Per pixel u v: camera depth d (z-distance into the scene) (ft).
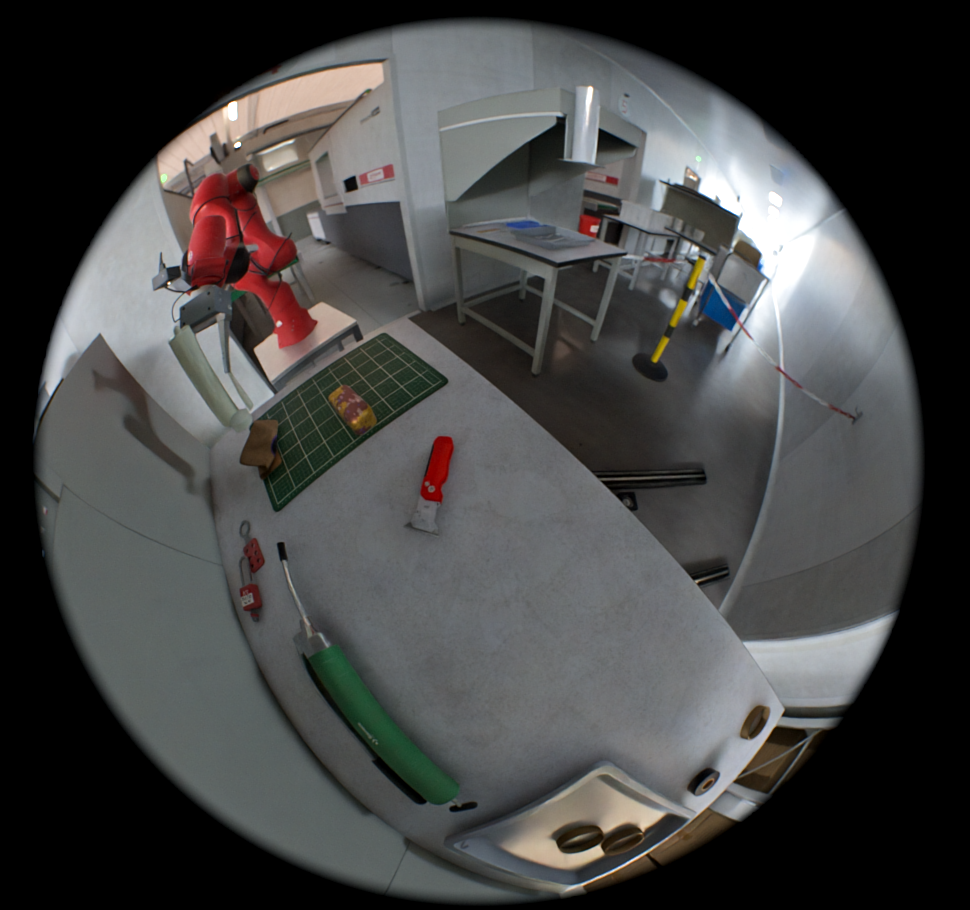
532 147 2.945
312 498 1.400
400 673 0.960
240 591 1.040
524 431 1.579
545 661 0.979
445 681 0.946
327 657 0.854
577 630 1.041
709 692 0.731
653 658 0.918
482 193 3.656
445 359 1.921
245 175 0.727
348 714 0.714
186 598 0.697
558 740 0.759
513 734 0.797
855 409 1.190
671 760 0.542
